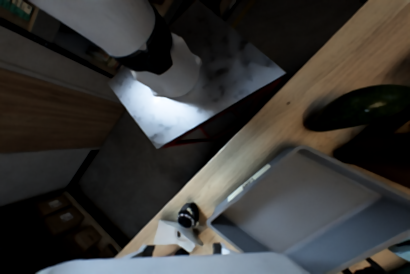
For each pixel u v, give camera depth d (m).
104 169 1.602
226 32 0.259
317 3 0.907
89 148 1.482
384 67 0.196
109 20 0.117
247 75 0.248
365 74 0.203
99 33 0.127
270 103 0.246
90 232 1.388
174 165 1.288
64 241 1.510
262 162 0.252
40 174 1.273
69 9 0.103
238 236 0.238
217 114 0.274
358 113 0.145
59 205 1.475
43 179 1.340
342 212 0.212
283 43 0.975
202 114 0.277
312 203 0.225
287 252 0.236
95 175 1.655
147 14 0.135
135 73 0.216
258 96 0.358
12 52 0.655
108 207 1.590
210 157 1.170
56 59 0.786
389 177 0.177
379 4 0.197
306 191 0.227
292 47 0.958
